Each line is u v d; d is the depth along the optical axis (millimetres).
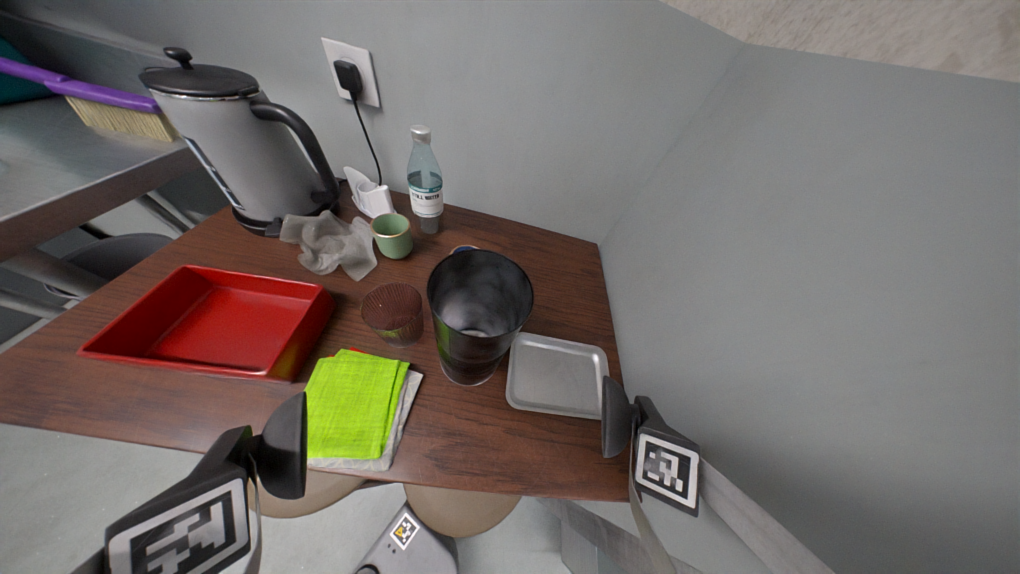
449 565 571
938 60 146
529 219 611
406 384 301
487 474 276
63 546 513
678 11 287
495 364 275
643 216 472
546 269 516
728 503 58
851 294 169
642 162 456
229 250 361
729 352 252
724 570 207
